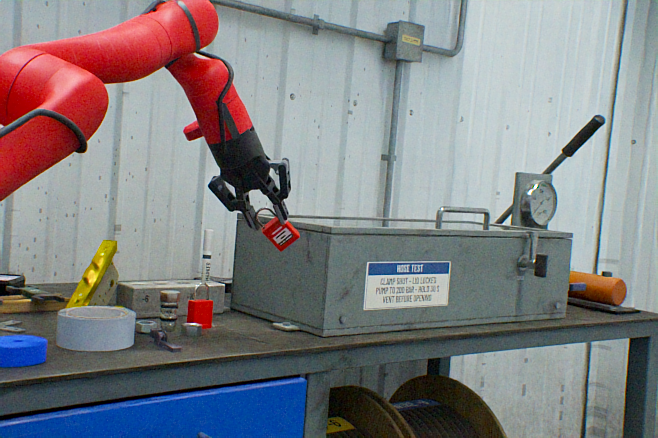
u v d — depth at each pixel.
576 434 3.110
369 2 2.278
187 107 1.943
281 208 1.249
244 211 1.261
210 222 2.012
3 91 0.836
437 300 1.524
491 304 1.626
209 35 1.109
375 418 1.747
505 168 2.723
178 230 1.957
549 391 2.985
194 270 1.986
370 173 2.340
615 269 3.071
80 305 1.309
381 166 2.361
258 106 2.067
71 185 1.781
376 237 1.411
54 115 0.796
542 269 1.631
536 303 1.718
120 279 1.874
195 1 1.094
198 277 1.814
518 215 1.926
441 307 1.533
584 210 3.026
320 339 1.341
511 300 1.664
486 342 1.564
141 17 1.038
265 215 1.578
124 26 1.000
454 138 2.530
